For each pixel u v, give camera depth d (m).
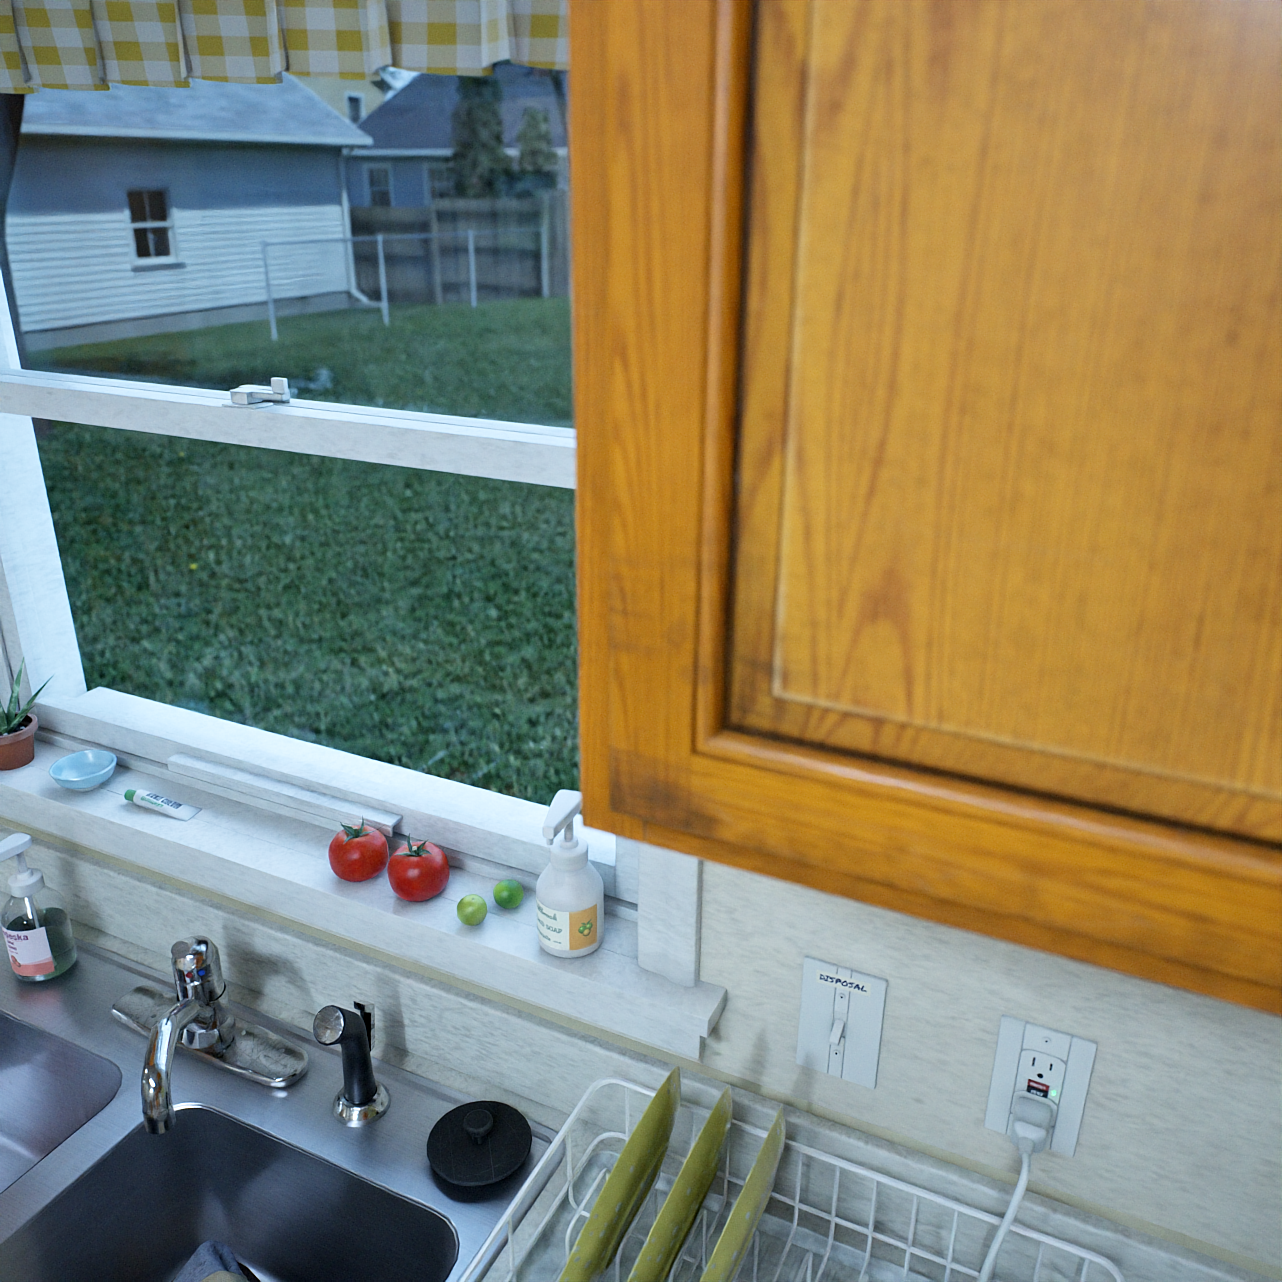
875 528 0.444
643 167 0.434
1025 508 0.416
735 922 0.958
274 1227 1.130
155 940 1.331
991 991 0.870
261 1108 1.117
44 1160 1.058
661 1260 0.772
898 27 0.379
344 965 1.187
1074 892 0.459
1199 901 0.437
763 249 0.434
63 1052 1.213
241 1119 1.104
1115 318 0.381
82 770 1.323
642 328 0.457
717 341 0.449
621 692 0.526
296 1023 1.233
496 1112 1.090
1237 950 0.437
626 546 0.497
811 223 0.414
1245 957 0.437
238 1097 1.130
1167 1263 0.861
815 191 0.410
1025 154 0.376
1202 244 0.362
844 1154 0.968
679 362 0.455
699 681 0.507
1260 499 0.380
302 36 0.765
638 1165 0.806
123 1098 1.129
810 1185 0.999
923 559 0.440
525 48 0.695
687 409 0.461
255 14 0.800
